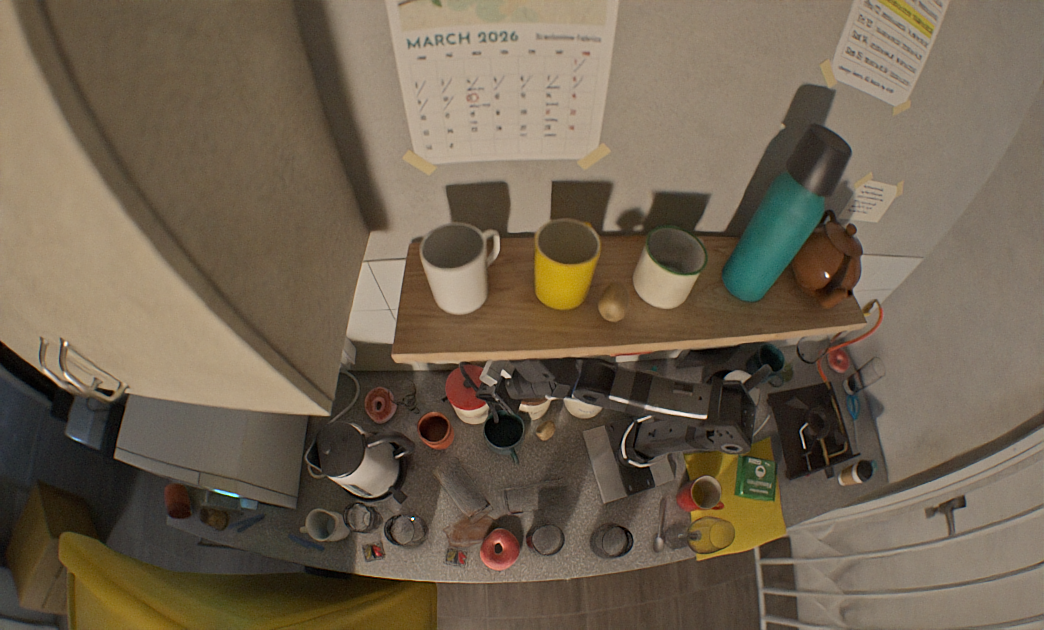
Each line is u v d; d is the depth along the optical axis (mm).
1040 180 217
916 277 699
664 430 663
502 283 541
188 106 173
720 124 428
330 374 415
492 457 871
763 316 503
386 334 836
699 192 531
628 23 327
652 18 319
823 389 899
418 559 726
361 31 320
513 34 339
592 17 322
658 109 417
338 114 402
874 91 334
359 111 404
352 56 343
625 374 572
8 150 67
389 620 797
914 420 677
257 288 279
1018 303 332
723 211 563
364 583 1218
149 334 243
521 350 480
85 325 227
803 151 330
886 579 691
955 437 506
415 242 605
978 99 259
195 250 201
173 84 154
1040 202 231
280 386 331
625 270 553
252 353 271
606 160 486
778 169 483
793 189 365
